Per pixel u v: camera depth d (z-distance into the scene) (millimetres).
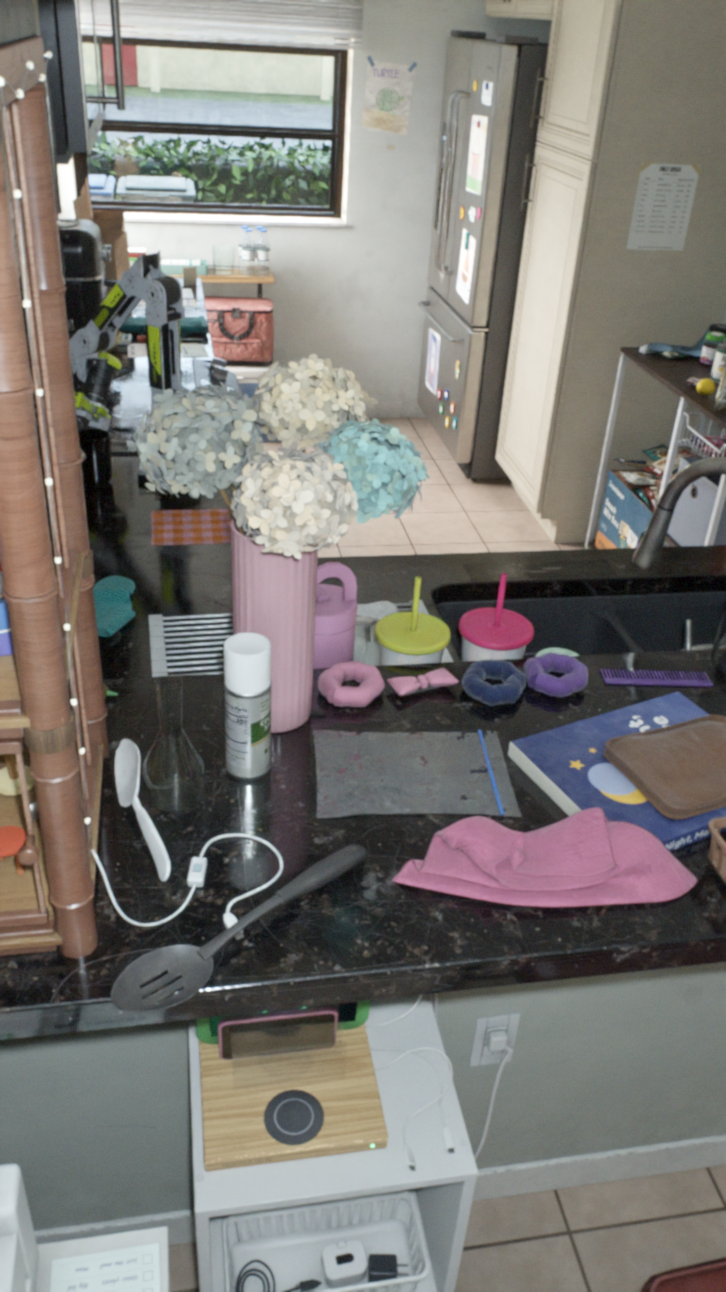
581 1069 1713
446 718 1297
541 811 1154
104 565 1923
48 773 827
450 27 4523
